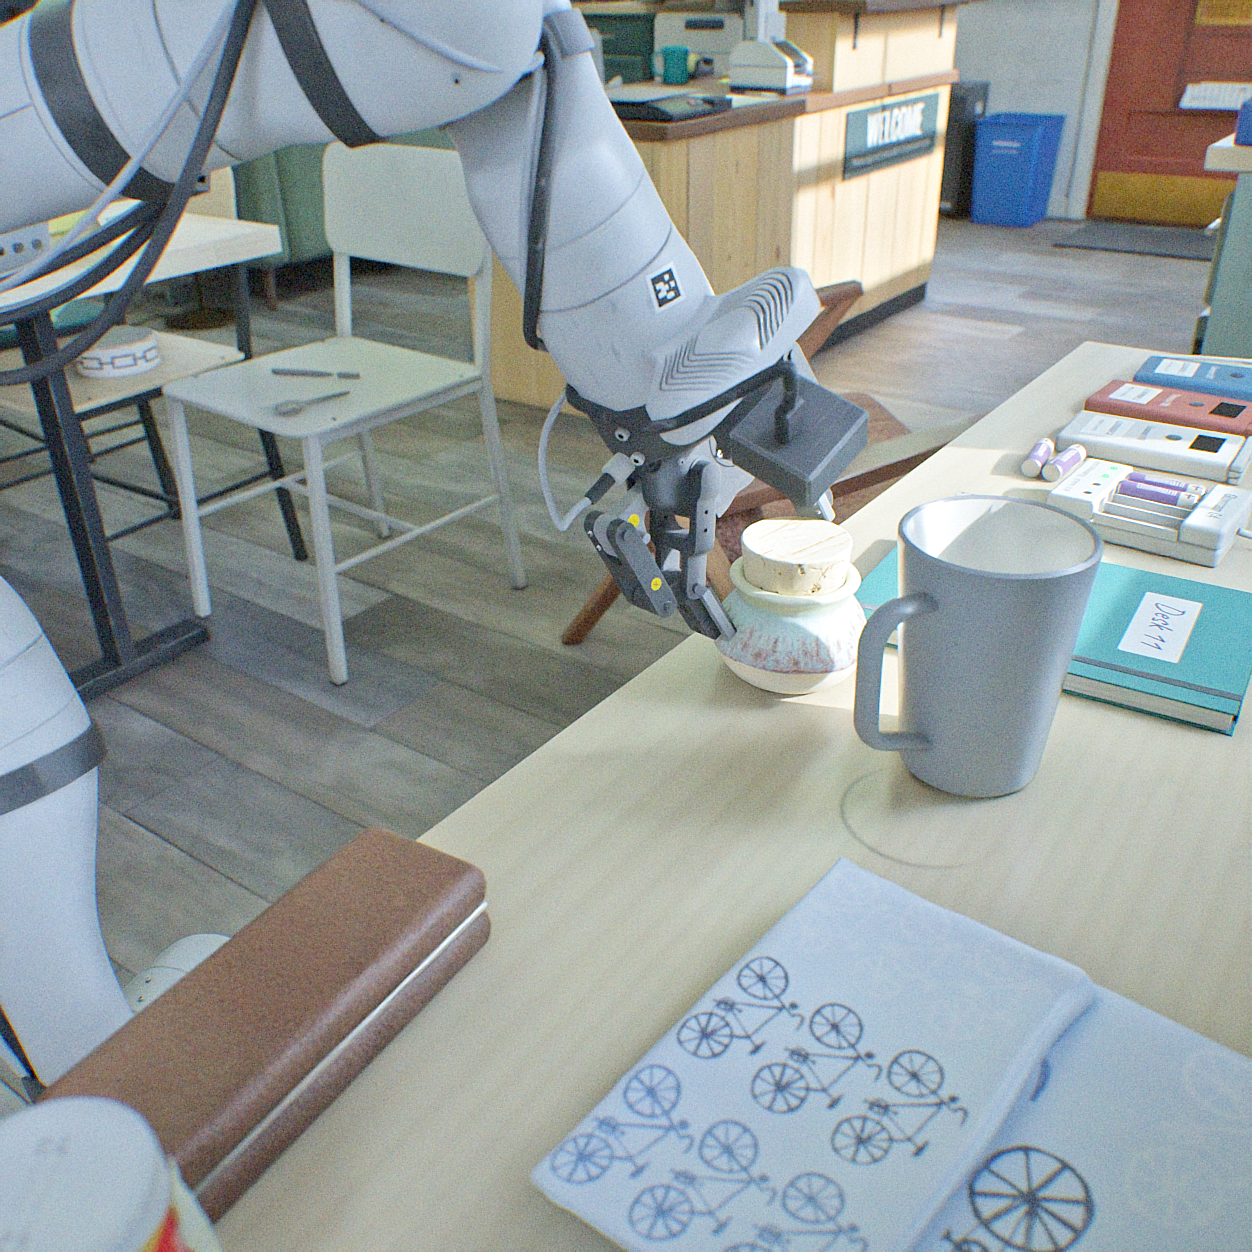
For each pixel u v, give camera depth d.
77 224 0.437
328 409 1.950
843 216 3.596
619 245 0.467
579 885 0.498
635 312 0.483
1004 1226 0.350
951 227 5.429
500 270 3.213
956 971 0.426
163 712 1.993
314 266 4.979
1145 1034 0.403
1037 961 0.424
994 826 0.526
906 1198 0.346
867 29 3.409
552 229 0.457
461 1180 0.378
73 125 0.419
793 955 0.430
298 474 2.358
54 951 0.525
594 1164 0.358
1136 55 5.147
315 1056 0.383
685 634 2.189
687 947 0.465
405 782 1.808
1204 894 0.486
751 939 0.468
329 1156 0.387
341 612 2.291
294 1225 0.366
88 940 0.533
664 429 0.465
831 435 0.487
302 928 0.423
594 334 0.488
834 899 0.455
